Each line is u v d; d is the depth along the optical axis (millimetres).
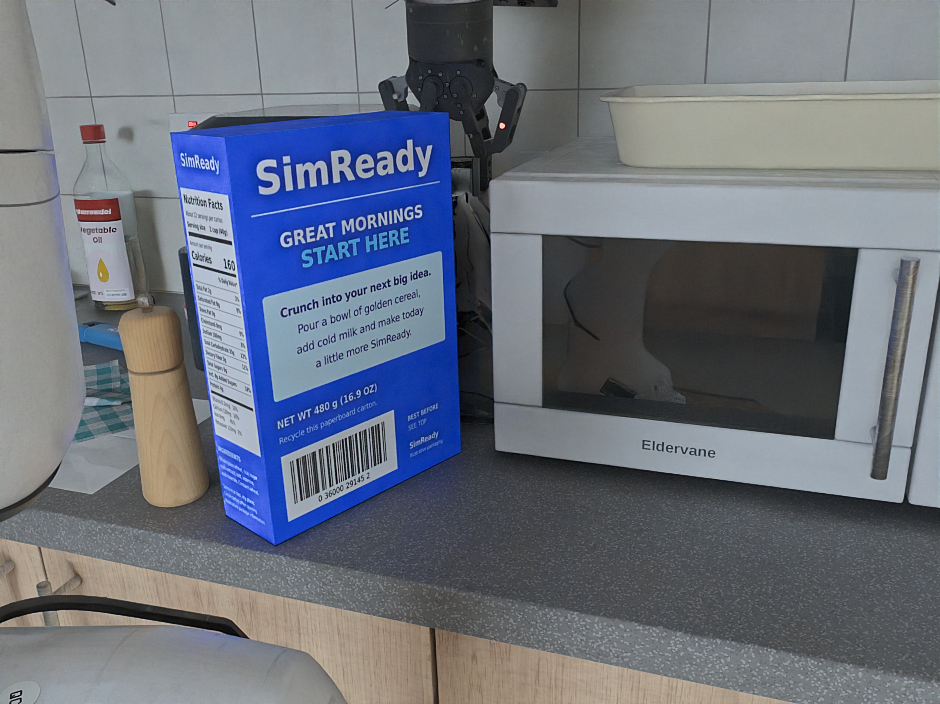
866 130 647
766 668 536
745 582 598
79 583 793
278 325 618
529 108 1085
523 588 599
